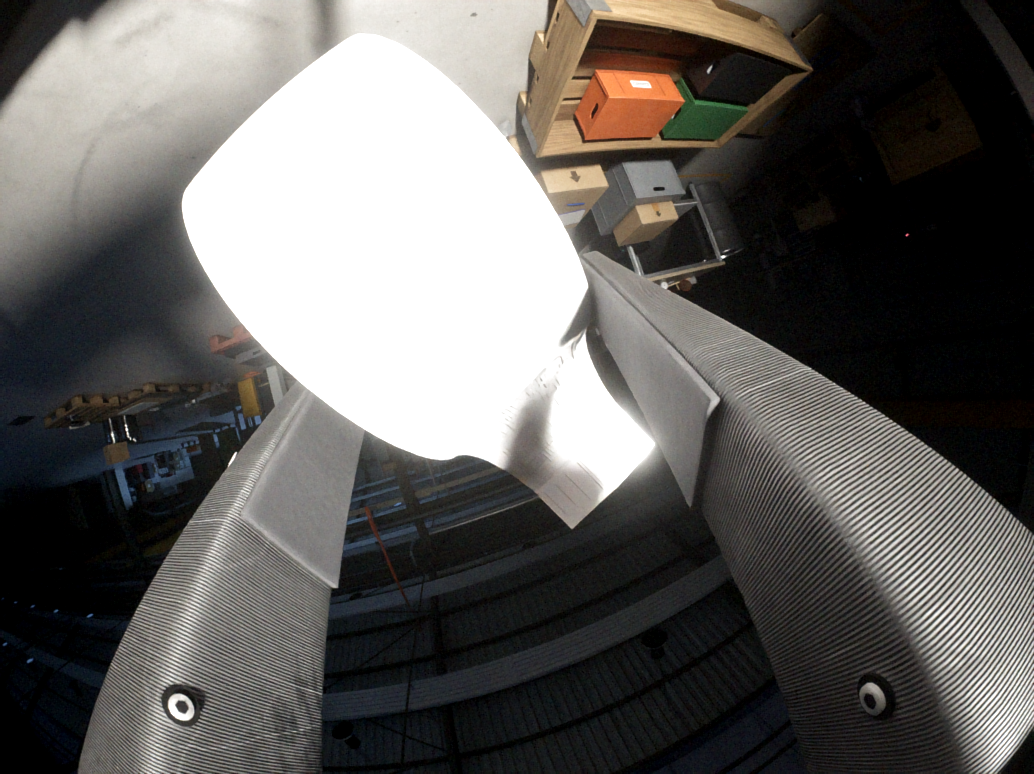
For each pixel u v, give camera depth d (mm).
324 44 787
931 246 5425
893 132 1561
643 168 2018
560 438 112
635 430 118
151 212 1000
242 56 649
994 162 1868
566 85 1036
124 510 8797
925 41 682
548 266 51
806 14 872
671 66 1207
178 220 1179
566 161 1916
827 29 891
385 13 767
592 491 116
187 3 337
